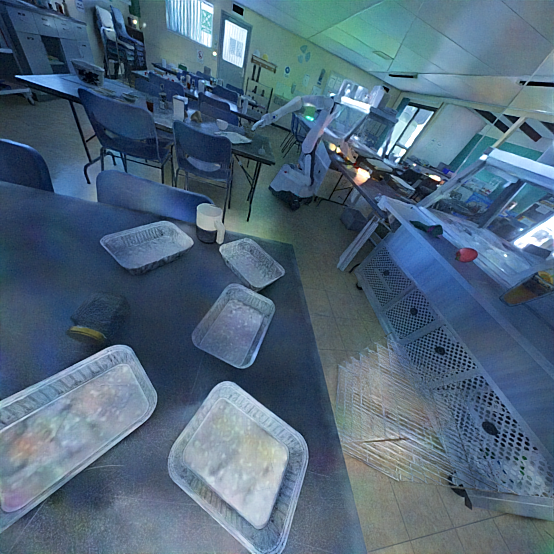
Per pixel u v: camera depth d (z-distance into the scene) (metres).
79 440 0.314
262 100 6.924
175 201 0.789
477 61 2.934
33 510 0.262
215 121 2.040
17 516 0.232
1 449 0.286
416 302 1.397
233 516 0.298
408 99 6.494
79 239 0.568
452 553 0.907
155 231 0.650
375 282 1.759
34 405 0.317
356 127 2.606
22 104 2.549
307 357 0.537
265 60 6.059
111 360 0.382
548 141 4.612
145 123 1.407
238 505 0.319
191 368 0.432
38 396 0.315
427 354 1.277
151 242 0.644
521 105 3.754
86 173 1.818
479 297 0.837
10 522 0.228
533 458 1.103
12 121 2.209
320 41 5.515
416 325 1.402
